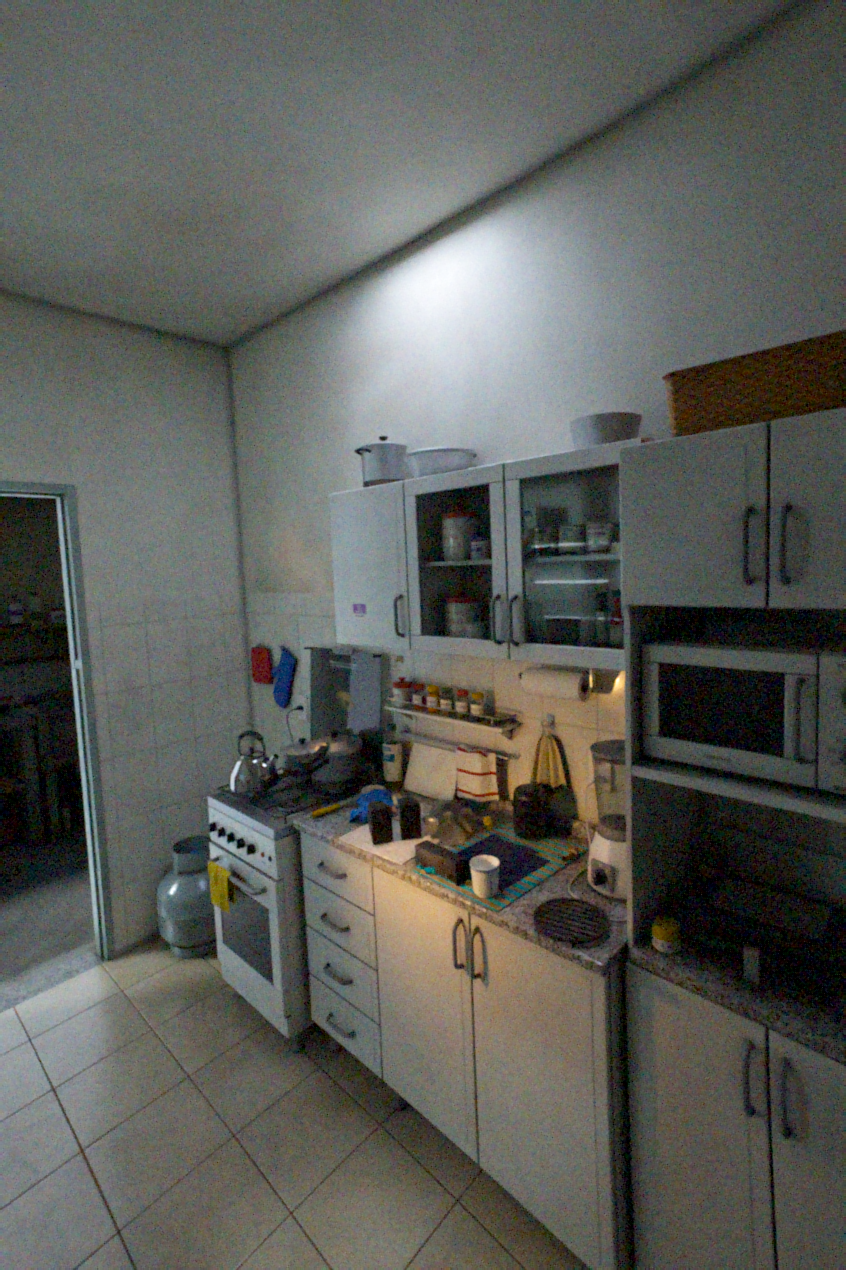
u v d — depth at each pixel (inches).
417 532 75.35
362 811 83.90
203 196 74.33
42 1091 84.63
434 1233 64.55
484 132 65.36
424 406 87.79
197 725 122.18
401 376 90.48
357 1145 74.00
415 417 89.24
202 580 122.01
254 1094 81.67
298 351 107.72
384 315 91.81
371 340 94.31
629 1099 54.75
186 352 118.10
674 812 59.88
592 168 67.05
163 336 114.83
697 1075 50.03
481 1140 65.15
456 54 55.62
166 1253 64.51
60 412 102.86
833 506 39.82
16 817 170.16
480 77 58.23
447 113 62.46
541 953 57.18
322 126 63.53
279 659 121.24
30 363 99.62
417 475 77.95
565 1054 56.25
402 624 78.53
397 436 92.22
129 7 50.70
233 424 125.59
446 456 75.31
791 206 54.66
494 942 61.16
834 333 42.86
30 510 175.28
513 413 77.22
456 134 65.46
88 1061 88.93
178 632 118.78
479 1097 64.77
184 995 101.11
